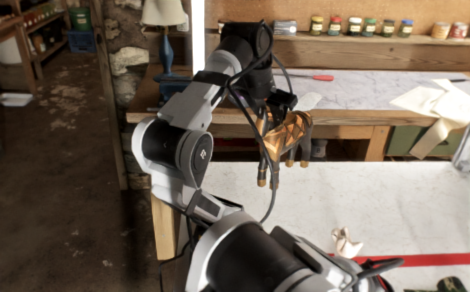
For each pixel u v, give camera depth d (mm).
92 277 1775
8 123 3088
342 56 1928
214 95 504
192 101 479
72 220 2111
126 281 1764
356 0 1775
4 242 1943
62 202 2244
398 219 968
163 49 1613
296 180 1102
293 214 967
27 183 2391
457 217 985
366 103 1556
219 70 527
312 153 1706
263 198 1021
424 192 1077
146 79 1694
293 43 1874
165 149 450
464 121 1469
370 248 873
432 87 1762
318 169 1160
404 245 886
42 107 3385
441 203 1035
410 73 1934
